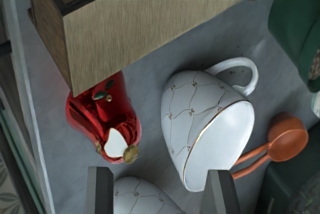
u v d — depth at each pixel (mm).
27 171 1018
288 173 721
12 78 685
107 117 364
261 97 603
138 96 441
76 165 436
